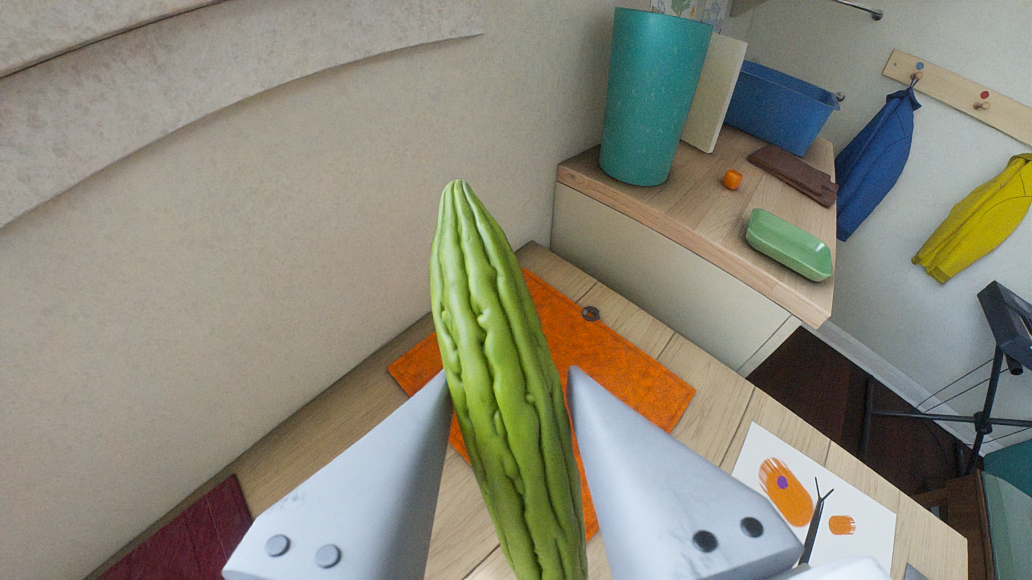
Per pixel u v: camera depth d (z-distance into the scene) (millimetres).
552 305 441
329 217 259
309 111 197
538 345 104
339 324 329
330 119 213
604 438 75
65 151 84
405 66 231
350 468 60
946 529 196
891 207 799
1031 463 533
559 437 99
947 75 482
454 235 105
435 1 201
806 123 527
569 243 555
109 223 122
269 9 129
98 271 125
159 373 184
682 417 339
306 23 150
